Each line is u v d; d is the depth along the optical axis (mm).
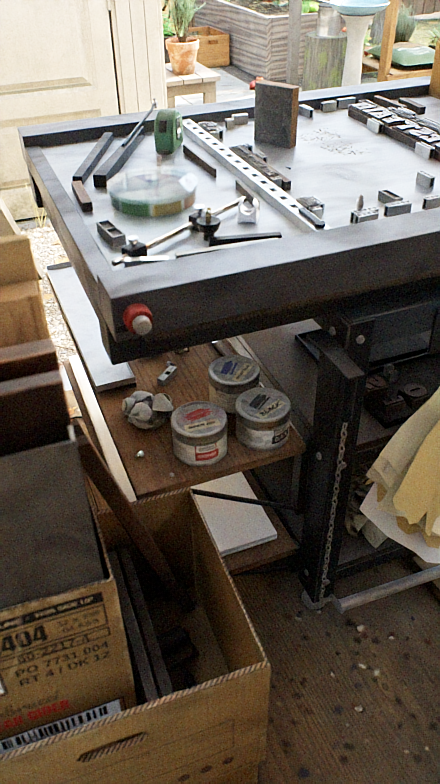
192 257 869
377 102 1515
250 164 1163
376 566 1537
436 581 1457
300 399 1267
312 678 1324
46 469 578
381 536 1419
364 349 1020
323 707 1278
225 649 1040
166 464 1161
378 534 1422
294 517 1476
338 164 1208
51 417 582
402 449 1078
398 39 5179
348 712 1269
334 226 994
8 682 725
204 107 1439
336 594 1478
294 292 887
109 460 1559
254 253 875
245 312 876
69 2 2674
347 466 1176
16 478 573
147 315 790
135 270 843
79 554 657
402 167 1190
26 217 3104
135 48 2862
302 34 5082
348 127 1385
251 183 1115
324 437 1150
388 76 4502
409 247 918
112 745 828
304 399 1267
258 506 1437
